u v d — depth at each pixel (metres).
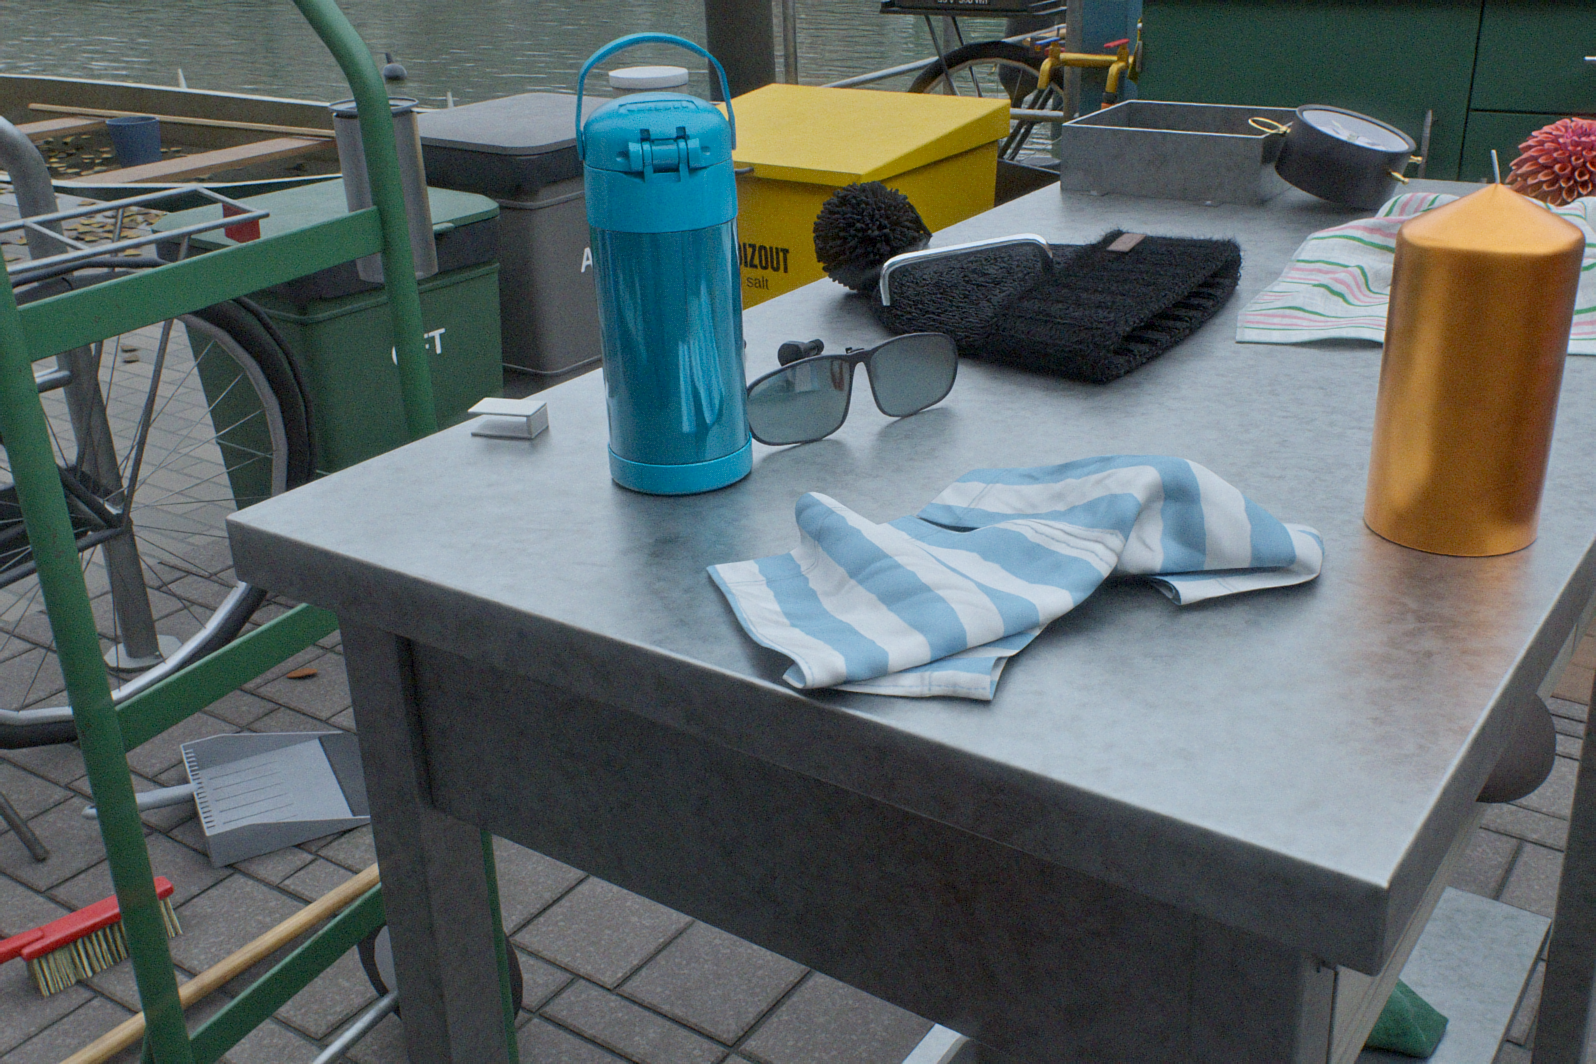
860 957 0.677
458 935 0.860
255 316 2.252
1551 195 1.185
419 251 2.119
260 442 2.585
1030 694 0.583
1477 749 0.554
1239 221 1.255
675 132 0.705
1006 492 0.725
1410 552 0.686
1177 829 0.511
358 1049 1.678
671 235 0.719
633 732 0.712
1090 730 0.559
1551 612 0.634
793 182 3.182
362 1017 1.557
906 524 0.725
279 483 2.388
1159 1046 0.599
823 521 0.674
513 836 0.791
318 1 1.199
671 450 0.759
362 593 0.723
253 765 2.188
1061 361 0.907
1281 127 1.304
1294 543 0.652
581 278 2.839
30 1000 1.773
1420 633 0.619
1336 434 0.819
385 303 2.481
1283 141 1.320
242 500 2.689
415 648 0.783
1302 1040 0.555
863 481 0.781
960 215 3.446
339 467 2.500
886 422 0.858
